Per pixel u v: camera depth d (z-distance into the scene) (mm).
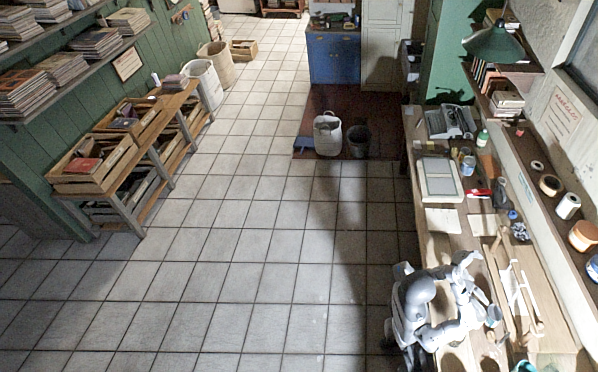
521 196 1983
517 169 2041
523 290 1354
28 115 1899
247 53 4925
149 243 2607
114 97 2841
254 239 2653
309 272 2449
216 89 3938
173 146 3096
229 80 4357
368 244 2638
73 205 2405
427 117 2622
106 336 2097
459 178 2143
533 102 1865
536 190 1514
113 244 2594
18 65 2048
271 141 3580
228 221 2780
